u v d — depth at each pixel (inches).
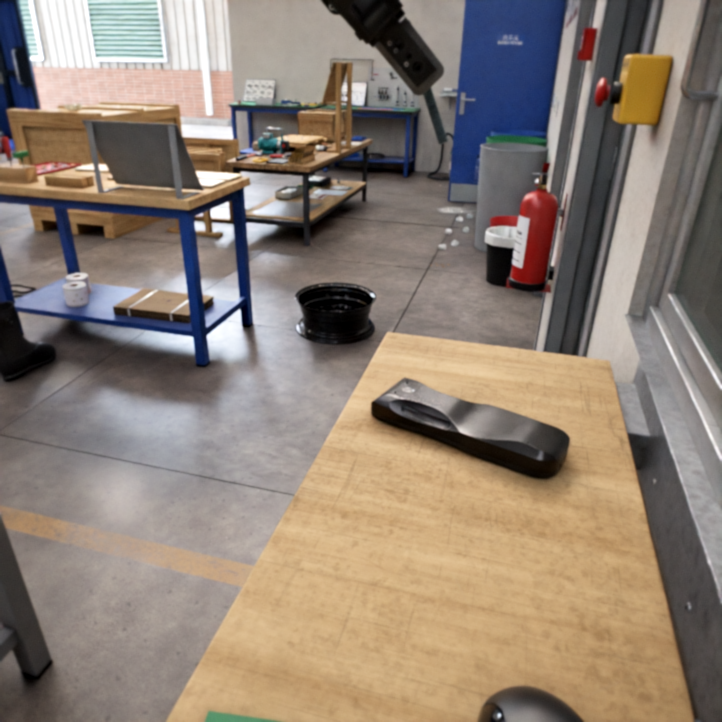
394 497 19.67
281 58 309.09
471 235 199.52
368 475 20.69
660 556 21.26
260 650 14.45
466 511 19.12
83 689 53.63
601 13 74.73
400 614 15.49
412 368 28.00
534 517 18.92
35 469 82.10
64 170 117.68
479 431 21.71
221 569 66.77
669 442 22.24
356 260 171.62
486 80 222.91
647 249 31.98
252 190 260.08
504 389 26.36
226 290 147.20
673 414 24.05
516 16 211.40
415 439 22.72
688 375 24.80
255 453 86.64
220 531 72.17
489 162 169.72
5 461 83.55
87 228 193.44
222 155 182.63
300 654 14.38
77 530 71.71
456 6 277.62
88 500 76.63
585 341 46.54
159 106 208.84
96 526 72.42
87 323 127.32
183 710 13.06
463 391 26.13
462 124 231.82
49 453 85.48
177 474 81.86
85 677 54.69
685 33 29.21
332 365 112.18
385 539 17.92
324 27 296.92
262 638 14.76
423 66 12.75
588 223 78.65
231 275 157.45
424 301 143.30
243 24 306.53
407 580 16.51
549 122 218.77
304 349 118.12
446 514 18.97
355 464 21.24
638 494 20.03
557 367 28.38
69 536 70.77
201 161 182.55
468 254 179.50
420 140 308.94
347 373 109.44
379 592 16.12
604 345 39.68
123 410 96.34
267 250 178.74
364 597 15.96
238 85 321.30
